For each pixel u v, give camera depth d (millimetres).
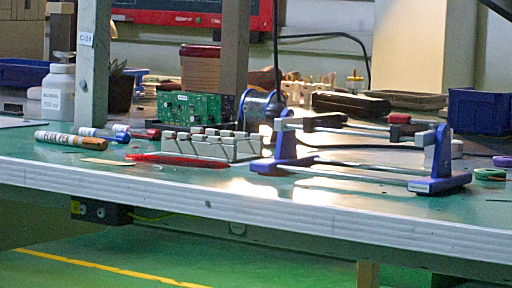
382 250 1434
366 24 4888
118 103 2327
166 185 1512
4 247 2005
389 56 4541
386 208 1399
